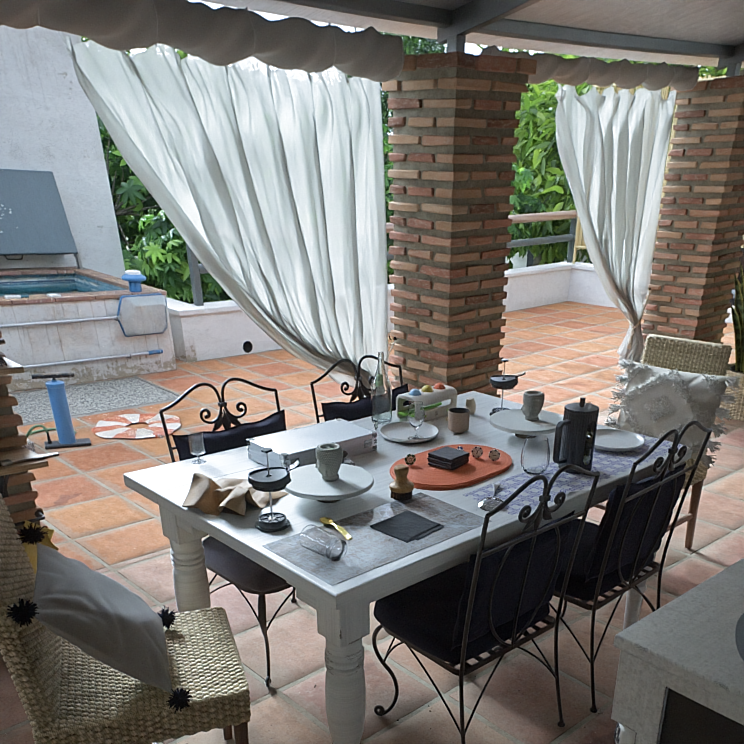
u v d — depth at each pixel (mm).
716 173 5350
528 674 2939
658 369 3673
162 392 6249
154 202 10039
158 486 2456
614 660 3035
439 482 2502
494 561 2139
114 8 2827
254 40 3178
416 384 4328
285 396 6278
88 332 6337
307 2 3269
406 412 3128
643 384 3666
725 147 5274
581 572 2665
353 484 2336
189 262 7039
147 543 3876
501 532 2244
